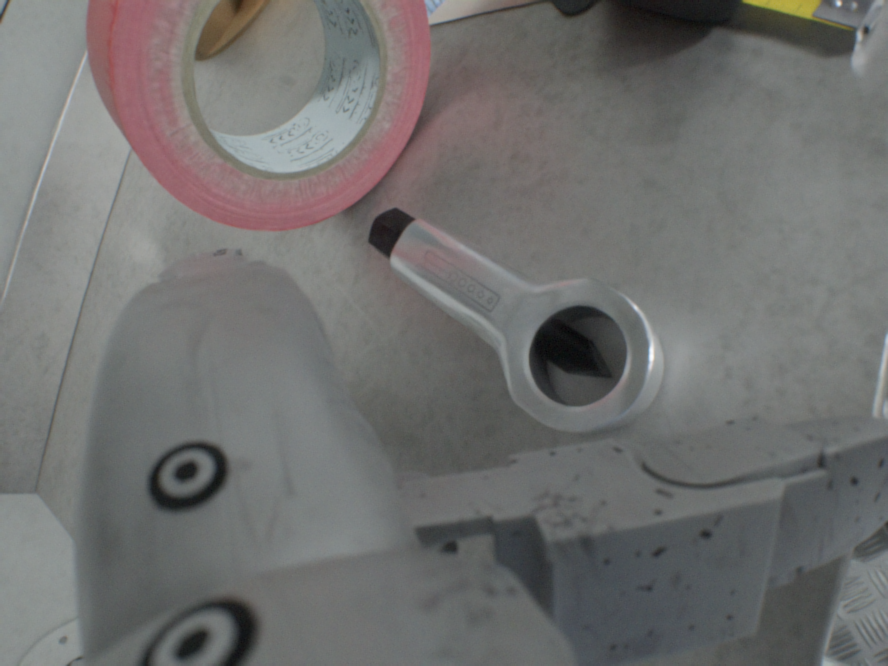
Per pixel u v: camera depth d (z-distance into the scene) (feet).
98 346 1.262
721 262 0.507
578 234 0.600
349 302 0.784
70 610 1.501
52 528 1.434
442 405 0.656
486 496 0.239
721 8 0.509
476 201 0.691
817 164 0.472
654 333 0.488
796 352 0.454
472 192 0.698
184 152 0.582
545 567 0.224
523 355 0.535
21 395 1.278
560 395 0.573
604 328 0.561
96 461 0.175
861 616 2.489
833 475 0.245
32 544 1.391
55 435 1.321
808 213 0.469
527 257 0.631
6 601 1.342
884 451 0.256
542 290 0.537
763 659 0.416
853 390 0.423
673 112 0.564
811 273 0.459
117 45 0.476
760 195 0.497
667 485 0.232
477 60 0.743
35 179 1.250
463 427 0.633
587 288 0.511
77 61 1.294
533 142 0.660
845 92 0.467
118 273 1.278
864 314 0.429
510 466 0.261
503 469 0.259
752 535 0.218
